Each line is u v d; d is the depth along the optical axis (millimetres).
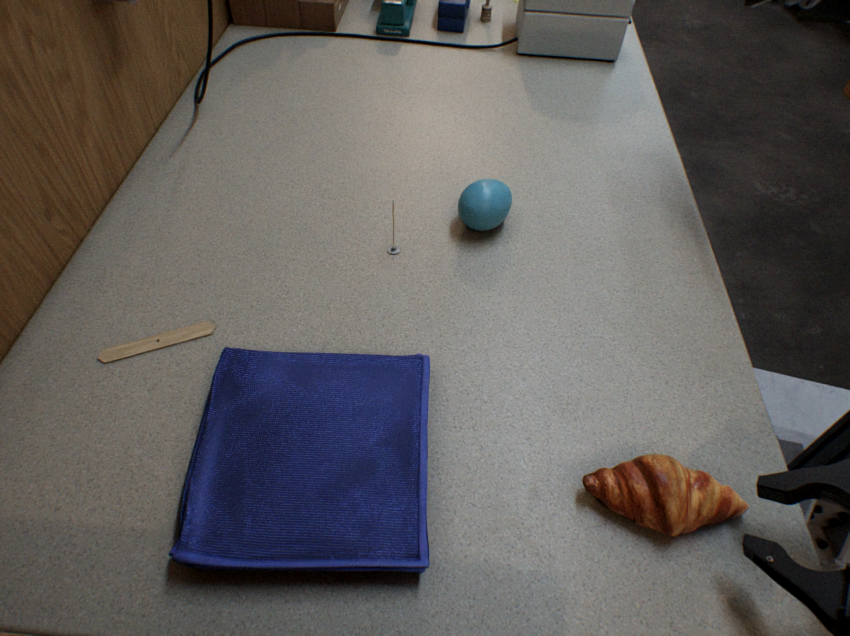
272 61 973
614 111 908
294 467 484
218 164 786
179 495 490
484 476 510
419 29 1068
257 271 660
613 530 483
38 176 605
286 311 623
